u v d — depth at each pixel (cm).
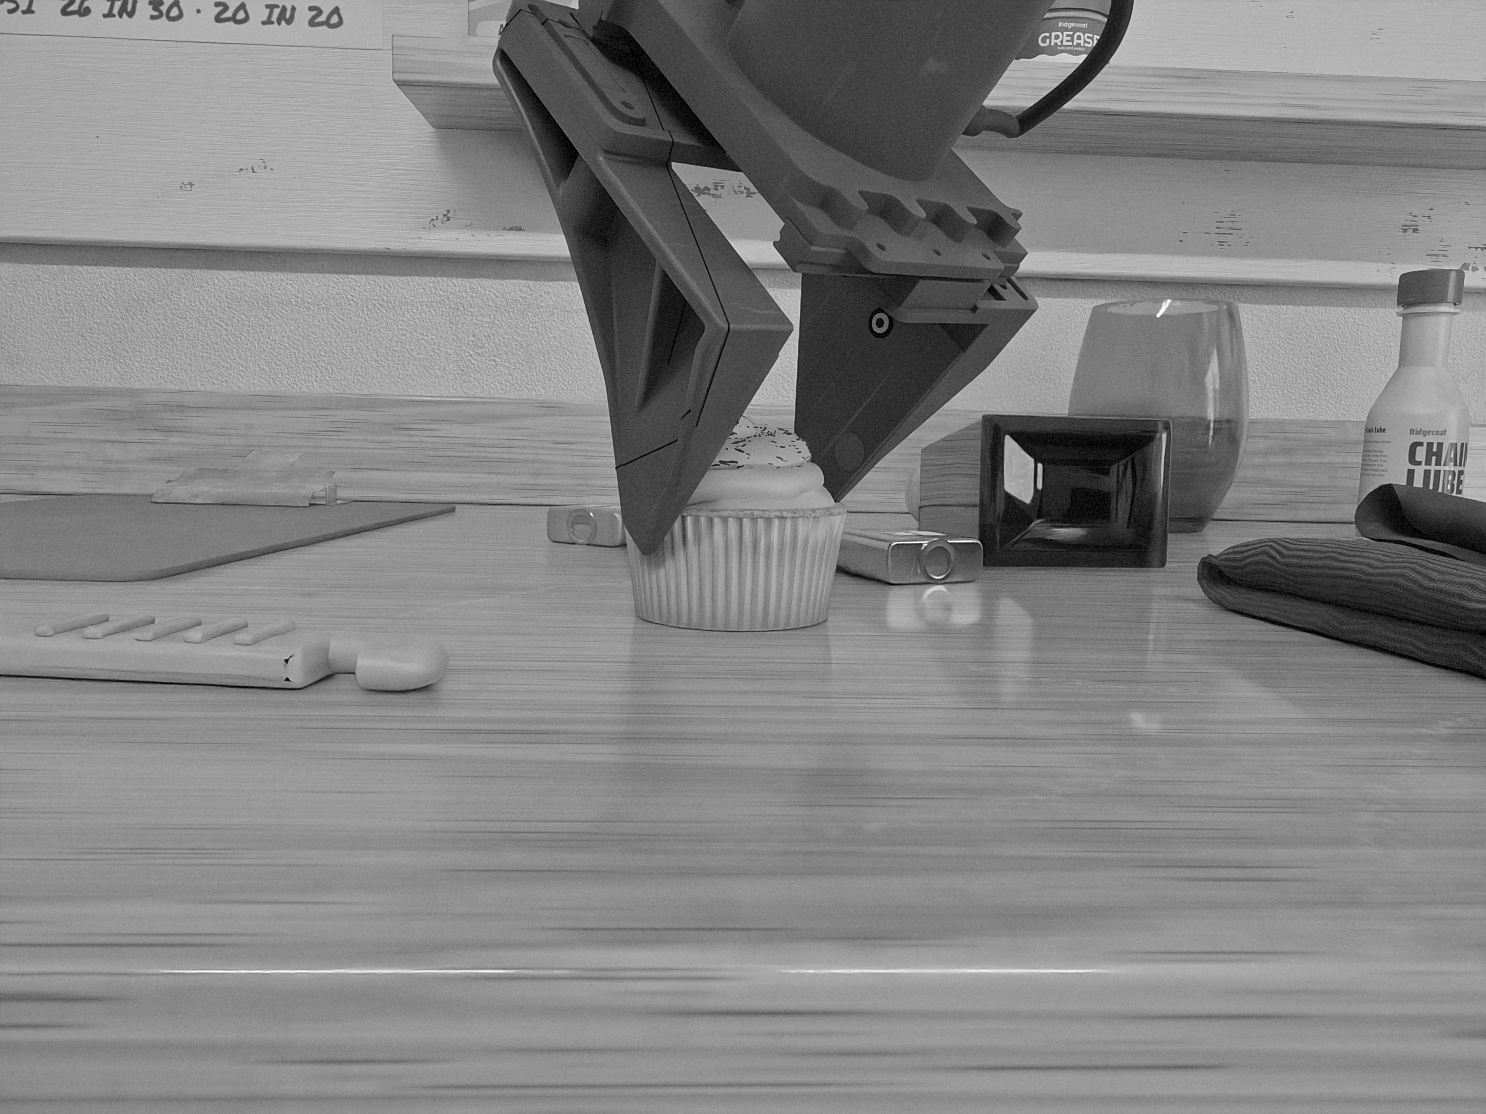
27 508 53.5
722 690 20.6
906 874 12.1
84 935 10.2
